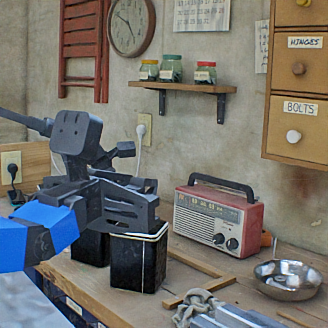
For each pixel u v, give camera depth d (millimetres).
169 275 981
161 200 1571
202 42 1369
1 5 2200
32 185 1598
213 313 794
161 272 924
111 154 1149
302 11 897
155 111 1577
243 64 1258
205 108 1392
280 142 981
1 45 2246
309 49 897
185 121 1467
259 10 1191
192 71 1417
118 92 1735
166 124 1540
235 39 1269
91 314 968
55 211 426
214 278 972
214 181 1159
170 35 1476
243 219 1046
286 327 556
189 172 1478
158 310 828
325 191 1101
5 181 1519
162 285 932
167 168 1561
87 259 1012
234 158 1324
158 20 1513
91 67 1865
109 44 1744
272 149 1000
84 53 1837
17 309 806
